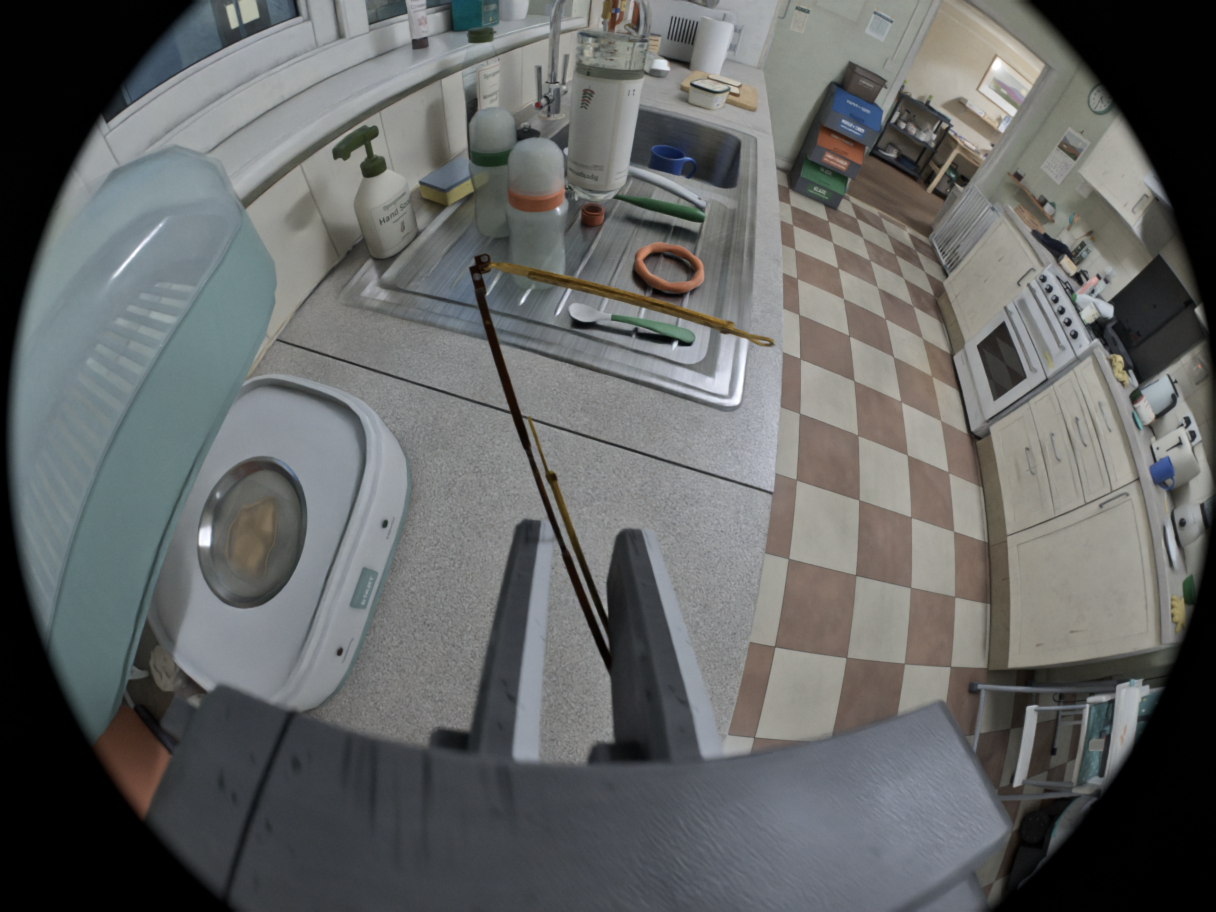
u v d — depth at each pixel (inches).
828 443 58.16
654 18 38.40
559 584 11.80
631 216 20.82
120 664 2.12
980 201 81.32
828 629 45.23
